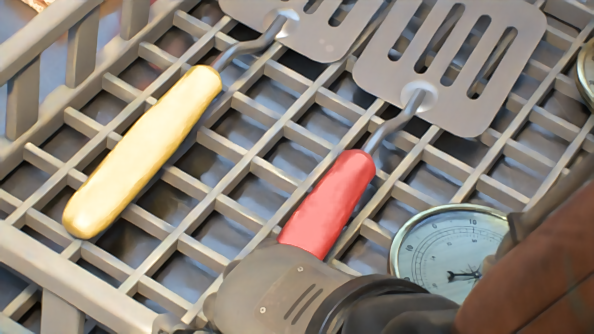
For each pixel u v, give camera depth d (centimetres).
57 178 94.4
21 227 92.8
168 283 92.3
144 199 96.5
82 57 97.8
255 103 101.6
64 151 98.2
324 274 67.6
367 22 106.8
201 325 89.4
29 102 94.3
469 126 102.7
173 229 93.2
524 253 49.4
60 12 92.2
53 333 82.7
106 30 106.4
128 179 92.1
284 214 95.4
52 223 92.0
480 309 51.5
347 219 92.7
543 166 102.3
